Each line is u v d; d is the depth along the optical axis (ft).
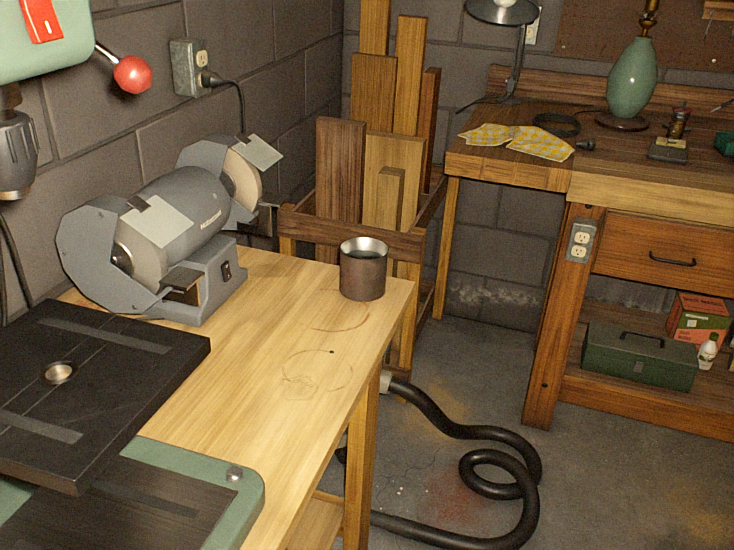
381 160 6.330
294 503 2.480
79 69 3.457
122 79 1.750
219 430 2.793
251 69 5.252
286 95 5.991
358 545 4.813
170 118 4.320
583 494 5.936
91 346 1.991
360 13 6.579
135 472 2.424
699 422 6.091
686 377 6.035
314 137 6.870
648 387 6.168
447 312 8.341
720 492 6.047
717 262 5.243
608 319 7.144
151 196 3.185
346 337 3.416
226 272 3.545
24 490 2.350
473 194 7.452
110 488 2.356
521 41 6.127
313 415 2.897
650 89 5.720
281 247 6.397
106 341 2.016
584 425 6.714
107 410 1.755
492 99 6.632
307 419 2.874
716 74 6.125
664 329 7.027
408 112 6.908
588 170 4.983
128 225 2.915
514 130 5.457
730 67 5.987
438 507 5.724
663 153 5.258
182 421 2.831
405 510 5.683
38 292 3.494
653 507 5.853
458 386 7.150
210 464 2.484
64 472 1.569
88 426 1.702
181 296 3.171
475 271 7.919
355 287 3.682
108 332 2.054
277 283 3.854
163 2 4.032
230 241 3.591
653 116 6.322
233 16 4.832
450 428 6.082
